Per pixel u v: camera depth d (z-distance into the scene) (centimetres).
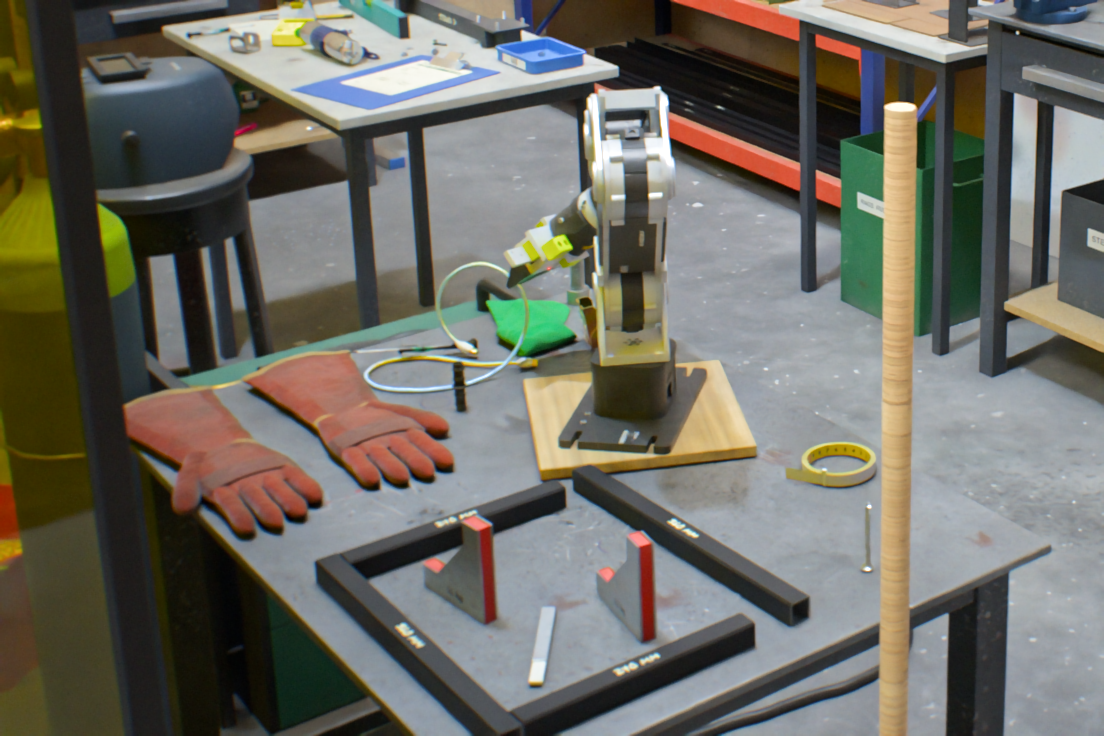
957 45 405.7
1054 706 295.5
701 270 477.2
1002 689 191.1
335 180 544.5
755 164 525.4
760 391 220.9
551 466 198.6
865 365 421.2
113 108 306.3
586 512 192.4
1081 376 416.3
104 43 538.0
